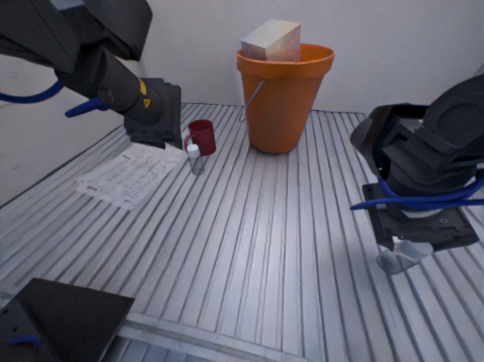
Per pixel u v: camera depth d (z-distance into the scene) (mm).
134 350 279
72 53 153
